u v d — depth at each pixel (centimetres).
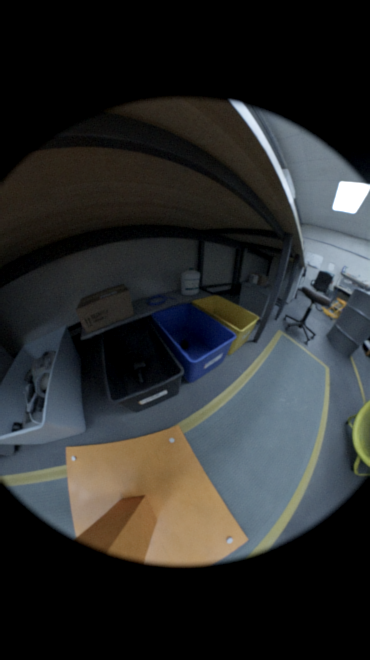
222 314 88.4
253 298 85.3
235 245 91.7
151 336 61.2
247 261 134.6
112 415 35.9
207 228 64.3
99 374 51.5
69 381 32.8
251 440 27.6
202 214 36.5
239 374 54.9
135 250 63.0
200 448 28.1
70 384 32.7
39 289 34.0
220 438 30.7
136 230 50.6
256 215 25.1
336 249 117.9
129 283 74.8
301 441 19.6
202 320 66.8
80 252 42.0
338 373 38.5
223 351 50.3
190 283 77.9
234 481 15.9
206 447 28.2
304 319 75.5
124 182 10.6
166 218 43.5
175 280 95.4
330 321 116.5
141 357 63.3
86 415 32.3
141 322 60.2
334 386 32.7
